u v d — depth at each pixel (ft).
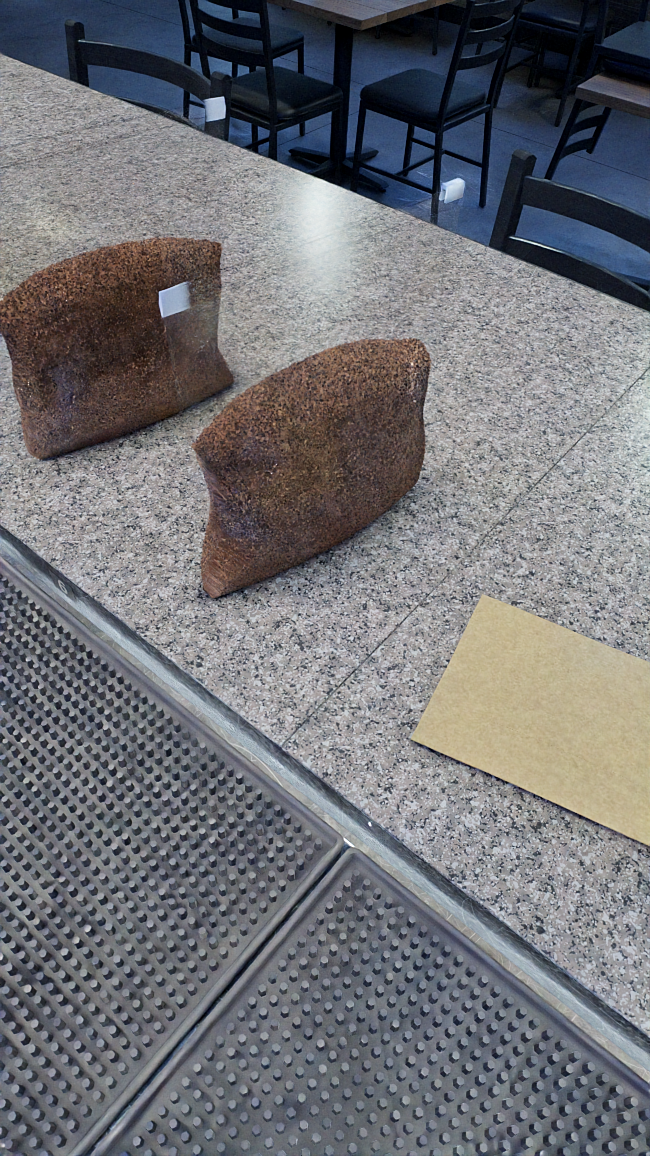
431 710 1.898
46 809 1.860
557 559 2.256
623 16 15.046
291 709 1.907
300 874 1.785
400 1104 1.501
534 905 1.628
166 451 2.489
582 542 2.303
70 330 2.150
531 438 2.599
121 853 1.768
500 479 2.464
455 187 1.769
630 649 2.060
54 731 1.958
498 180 12.029
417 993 1.634
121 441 2.512
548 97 14.461
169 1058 1.550
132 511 2.314
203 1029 1.548
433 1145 1.465
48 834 1.821
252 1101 1.473
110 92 13.799
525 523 2.344
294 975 1.618
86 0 17.369
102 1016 1.555
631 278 9.906
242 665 1.983
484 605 2.130
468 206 11.413
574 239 10.892
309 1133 1.470
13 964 1.639
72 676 2.099
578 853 1.703
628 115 14.049
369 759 1.829
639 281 9.840
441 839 1.712
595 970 1.550
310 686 1.951
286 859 1.803
